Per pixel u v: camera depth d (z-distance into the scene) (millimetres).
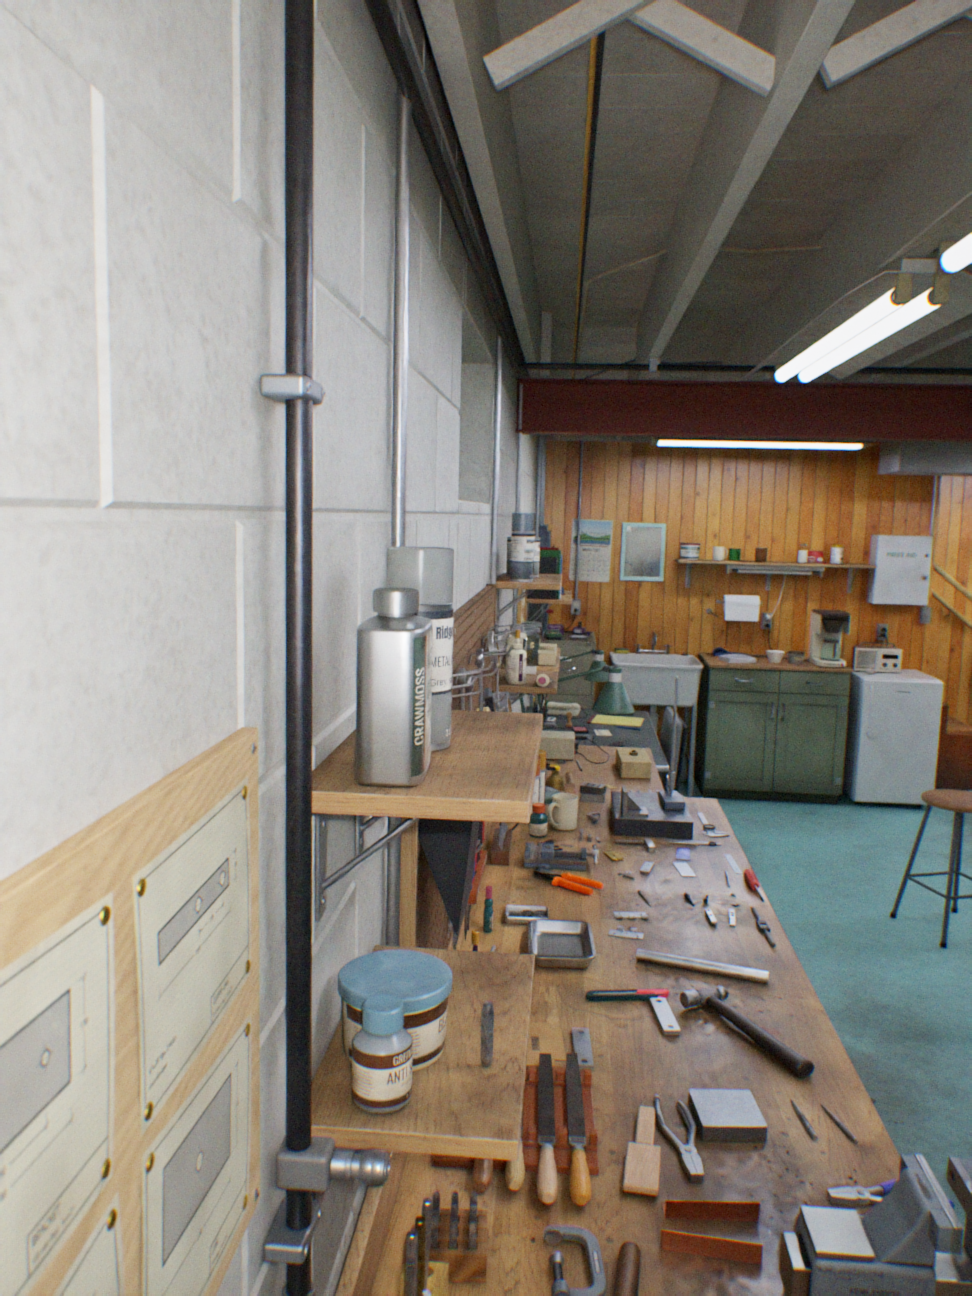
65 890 445
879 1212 1173
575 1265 1283
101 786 507
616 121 1960
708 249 1976
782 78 1206
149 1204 548
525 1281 1254
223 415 663
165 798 553
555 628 6954
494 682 3019
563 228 2697
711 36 1256
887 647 6880
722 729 6654
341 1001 1013
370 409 1138
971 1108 3244
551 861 2717
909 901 5014
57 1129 442
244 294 696
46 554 446
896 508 6932
